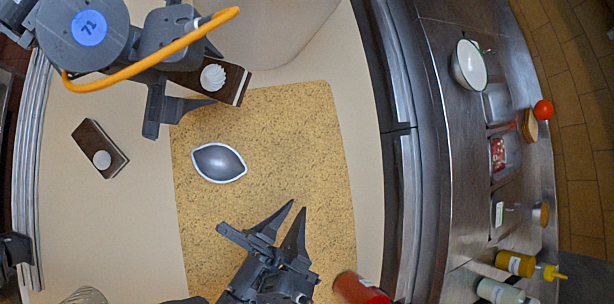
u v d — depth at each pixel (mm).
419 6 537
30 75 463
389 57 656
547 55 336
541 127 347
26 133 415
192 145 436
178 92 474
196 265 356
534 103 390
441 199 390
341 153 421
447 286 270
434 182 447
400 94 614
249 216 388
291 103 459
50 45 115
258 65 452
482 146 389
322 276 337
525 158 349
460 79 412
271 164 420
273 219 275
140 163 427
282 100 461
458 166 381
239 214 390
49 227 373
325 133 436
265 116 452
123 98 471
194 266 356
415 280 392
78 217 386
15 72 1235
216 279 346
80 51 128
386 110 695
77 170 420
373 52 781
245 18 296
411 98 590
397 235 523
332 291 322
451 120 422
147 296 331
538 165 328
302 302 136
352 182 402
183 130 446
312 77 479
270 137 438
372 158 416
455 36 504
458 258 294
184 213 392
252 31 324
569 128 234
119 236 376
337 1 276
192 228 382
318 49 501
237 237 261
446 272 287
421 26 518
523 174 333
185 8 165
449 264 294
